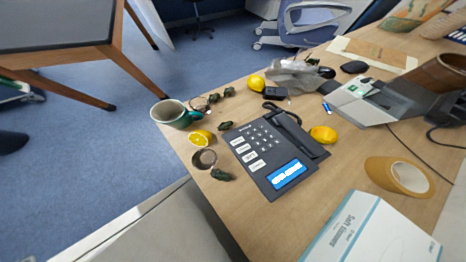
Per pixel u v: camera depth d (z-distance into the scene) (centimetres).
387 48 65.1
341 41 66.5
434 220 27.2
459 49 69.4
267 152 28.7
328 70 47.5
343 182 30.2
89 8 68.1
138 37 178.4
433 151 35.8
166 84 134.2
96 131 102.8
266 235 24.4
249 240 23.9
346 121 39.7
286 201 27.5
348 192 29.0
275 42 162.7
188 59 158.6
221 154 32.1
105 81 131.7
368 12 81.5
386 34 74.3
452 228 25.0
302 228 25.2
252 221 25.4
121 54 67.7
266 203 27.1
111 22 62.8
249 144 30.3
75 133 101.0
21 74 61.0
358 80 38.7
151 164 92.0
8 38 50.4
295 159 27.3
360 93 35.7
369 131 38.2
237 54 170.2
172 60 155.8
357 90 36.3
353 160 33.2
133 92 126.1
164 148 98.6
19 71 60.7
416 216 27.4
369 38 70.4
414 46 68.4
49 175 84.9
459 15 62.0
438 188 30.7
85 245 14.4
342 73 52.4
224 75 146.8
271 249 23.4
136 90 127.7
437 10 65.0
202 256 19.4
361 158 33.6
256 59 166.6
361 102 34.9
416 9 66.3
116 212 76.7
